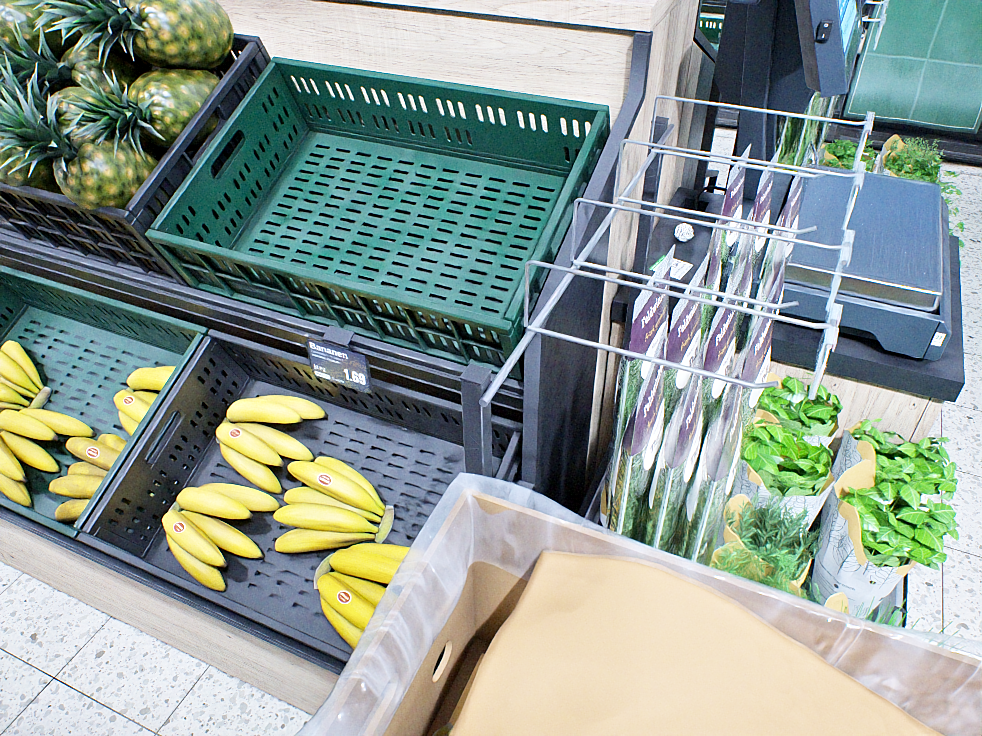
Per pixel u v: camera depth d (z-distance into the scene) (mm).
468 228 1230
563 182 1241
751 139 1316
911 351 1132
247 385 1439
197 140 1225
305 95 1328
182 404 1286
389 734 601
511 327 941
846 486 1123
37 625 1780
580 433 1352
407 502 1264
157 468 1271
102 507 1182
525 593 602
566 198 1019
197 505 1229
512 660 542
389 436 1331
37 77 1173
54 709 1623
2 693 1653
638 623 545
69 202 1136
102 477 1304
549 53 1156
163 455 1276
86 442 1319
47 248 1354
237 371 1398
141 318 1389
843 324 1152
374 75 1215
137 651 1725
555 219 1004
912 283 1109
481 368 638
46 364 1555
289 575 1251
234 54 1411
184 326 1331
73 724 1597
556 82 1178
